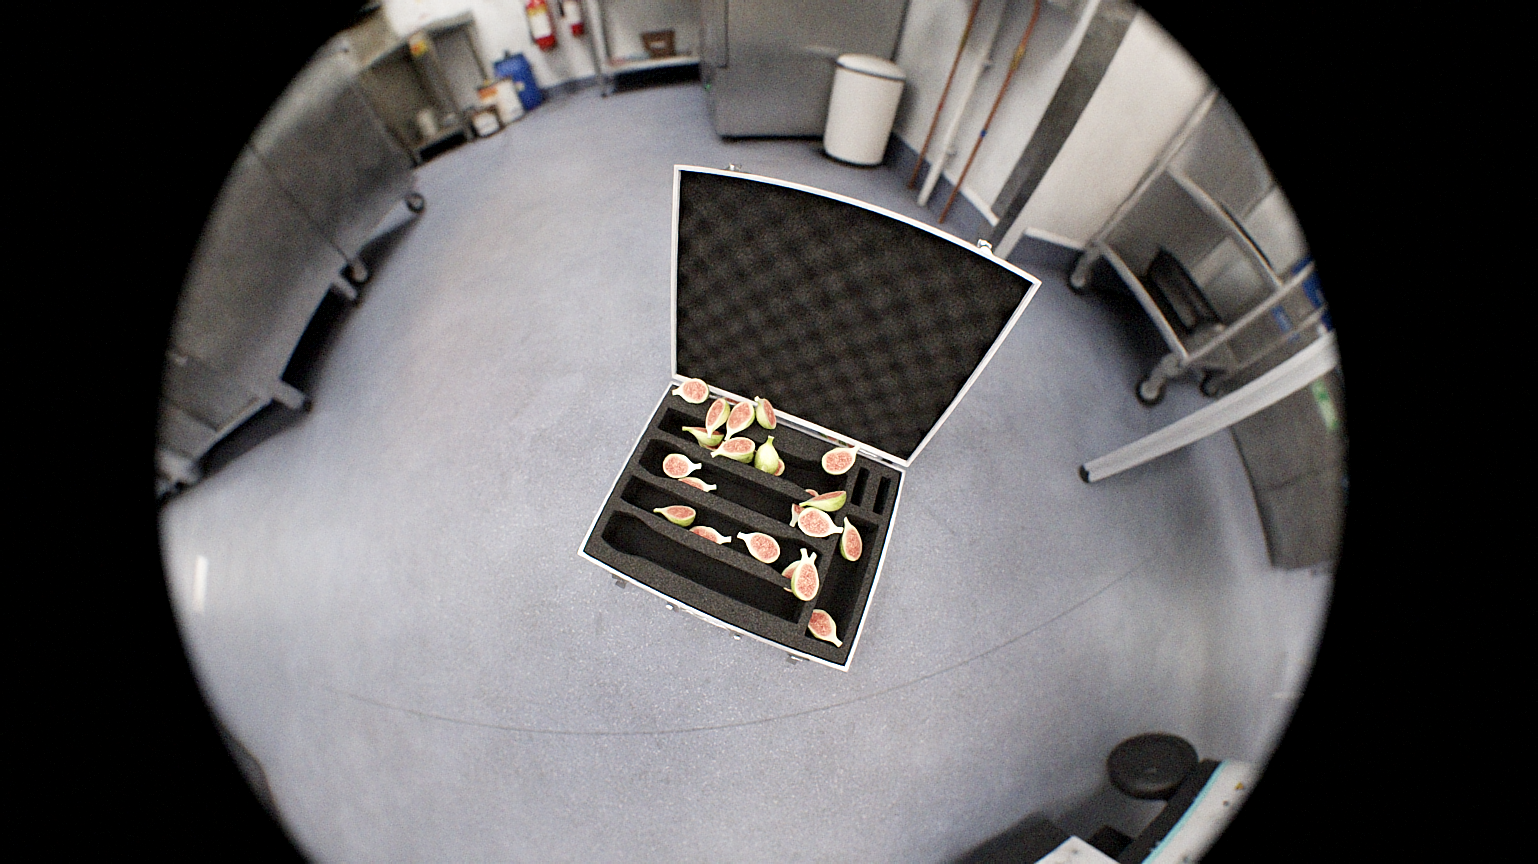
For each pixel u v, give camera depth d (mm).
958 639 420
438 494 473
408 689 344
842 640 376
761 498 483
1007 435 548
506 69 1123
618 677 394
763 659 412
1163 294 527
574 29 1106
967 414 560
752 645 418
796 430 475
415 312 650
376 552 423
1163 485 522
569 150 1017
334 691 306
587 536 408
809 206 271
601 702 379
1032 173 476
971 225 720
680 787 339
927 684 397
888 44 612
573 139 1080
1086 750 327
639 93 1432
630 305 630
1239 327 276
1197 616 394
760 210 289
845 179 885
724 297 382
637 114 1197
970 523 485
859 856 296
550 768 333
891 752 361
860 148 853
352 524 436
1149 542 469
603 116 1221
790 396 461
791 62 695
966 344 306
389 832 215
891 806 327
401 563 422
